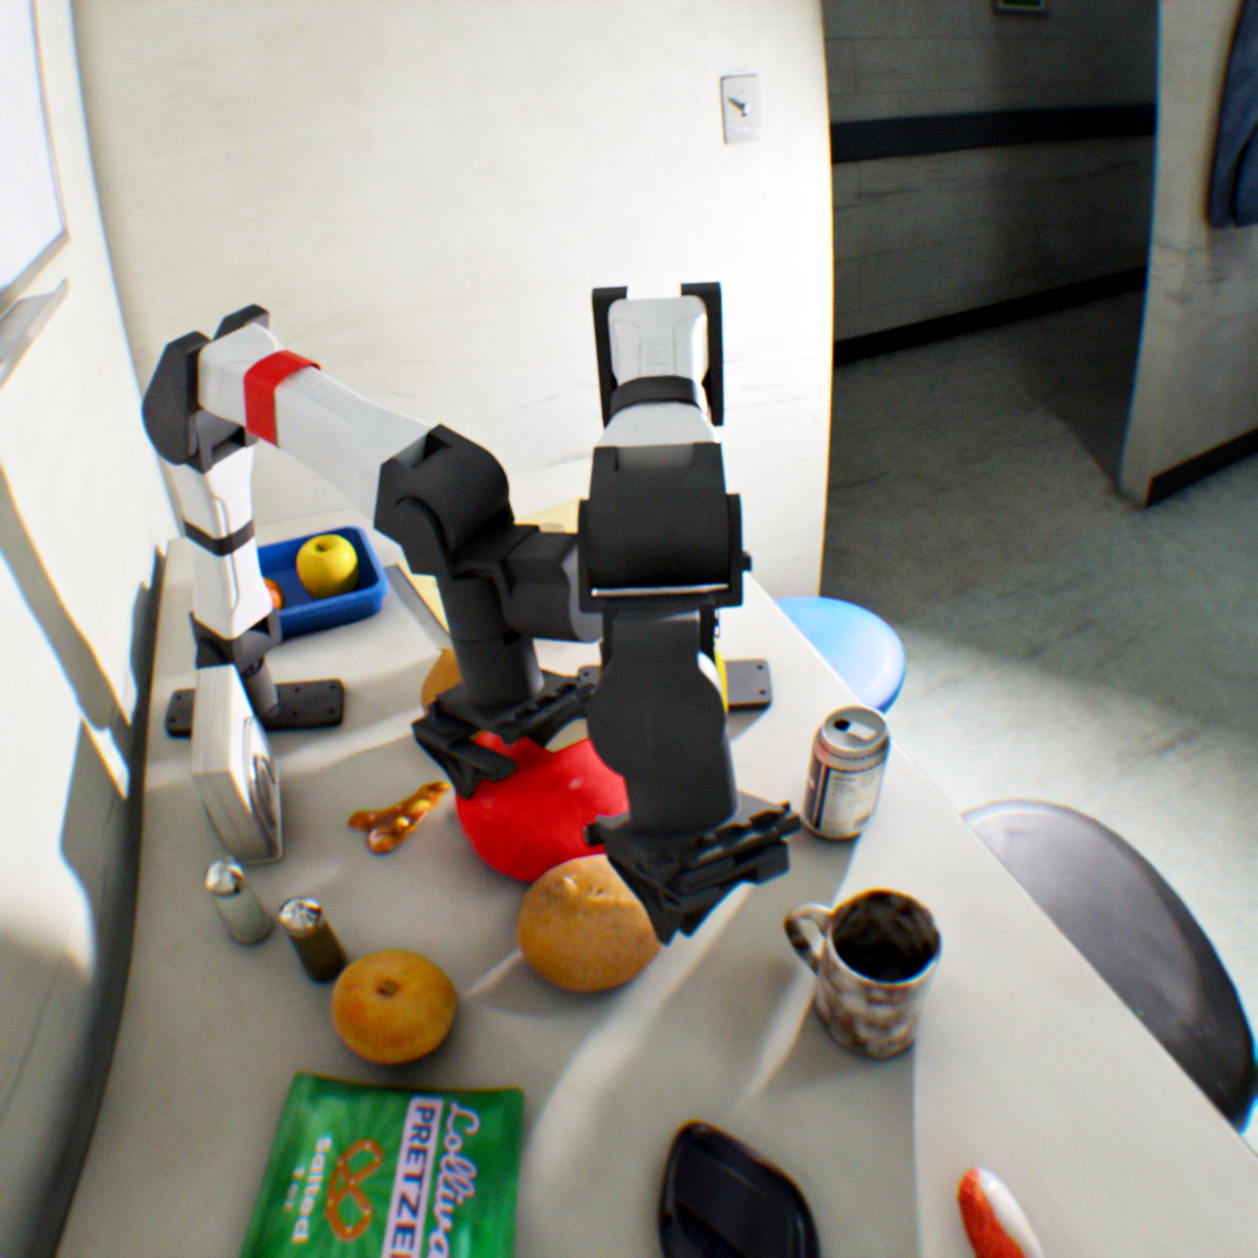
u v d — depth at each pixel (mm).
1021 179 3441
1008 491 2430
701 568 425
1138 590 1876
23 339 631
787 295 1621
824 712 827
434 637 1020
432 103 1358
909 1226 418
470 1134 444
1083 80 3397
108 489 1056
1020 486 2442
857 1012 467
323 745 854
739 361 1634
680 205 1513
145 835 722
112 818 713
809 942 546
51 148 967
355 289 1413
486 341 1496
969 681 1744
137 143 1255
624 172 1471
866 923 529
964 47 3182
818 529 1812
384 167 1368
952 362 3329
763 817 403
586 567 439
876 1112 456
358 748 849
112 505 1058
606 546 428
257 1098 493
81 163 1178
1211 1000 712
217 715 724
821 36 1488
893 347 3486
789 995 531
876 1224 419
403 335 1456
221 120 1281
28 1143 460
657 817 405
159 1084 505
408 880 681
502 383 1525
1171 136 1907
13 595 651
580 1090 485
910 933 510
